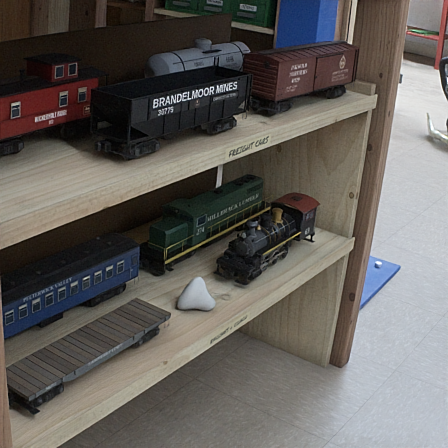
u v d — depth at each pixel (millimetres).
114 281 1120
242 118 1030
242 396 1447
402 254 2125
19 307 968
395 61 1310
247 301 1181
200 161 921
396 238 2227
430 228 2325
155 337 1061
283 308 1580
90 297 1086
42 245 1208
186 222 1261
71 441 1272
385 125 1356
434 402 1467
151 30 1268
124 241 1132
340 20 2951
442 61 3291
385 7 1286
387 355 1623
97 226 1310
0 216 710
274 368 1546
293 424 1376
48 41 1083
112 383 949
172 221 1259
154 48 1290
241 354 1586
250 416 1390
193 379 1486
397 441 1344
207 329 1093
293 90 1133
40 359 917
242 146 990
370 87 1328
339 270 1474
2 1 3387
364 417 1410
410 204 2505
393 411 1432
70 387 931
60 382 889
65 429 853
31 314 991
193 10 2833
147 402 1402
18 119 845
